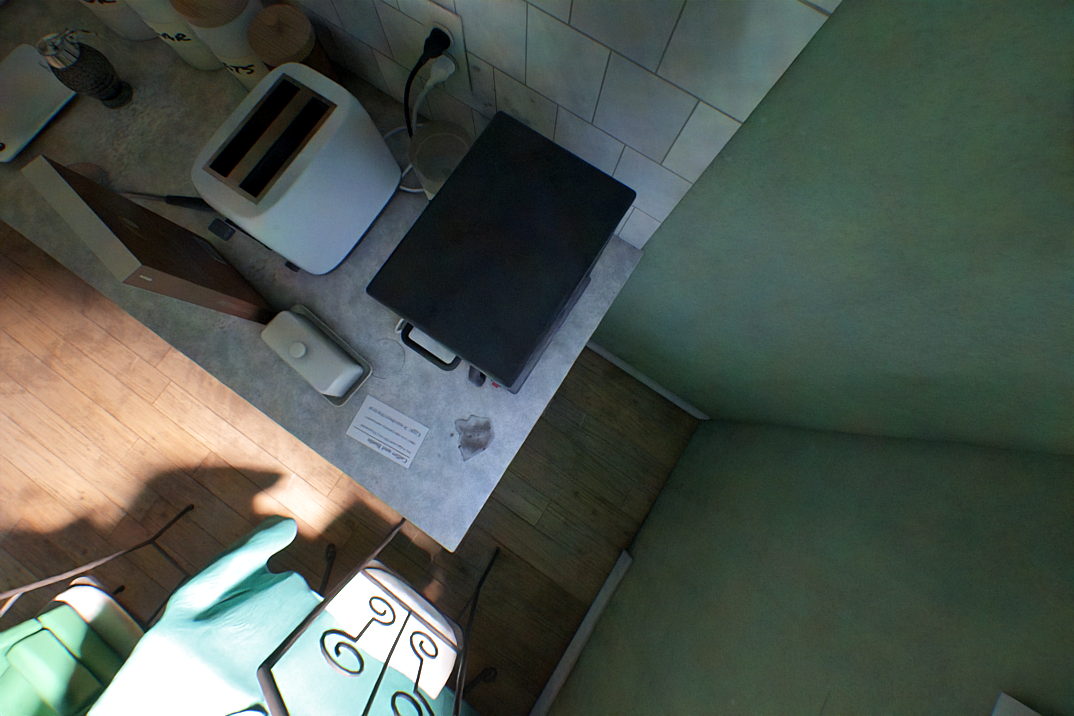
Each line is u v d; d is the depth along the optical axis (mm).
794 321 621
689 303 777
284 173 513
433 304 369
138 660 728
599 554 1465
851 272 467
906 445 726
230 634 822
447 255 376
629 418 1547
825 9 271
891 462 733
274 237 540
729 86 355
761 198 451
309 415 653
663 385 1463
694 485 1308
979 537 551
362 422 649
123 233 460
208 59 736
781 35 299
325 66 660
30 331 1610
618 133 485
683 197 526
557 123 536
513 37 452
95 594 1036
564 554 1465
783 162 396
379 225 708
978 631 496
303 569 1459
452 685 1395
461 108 643
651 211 582
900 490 687
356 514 1490
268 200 507
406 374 664
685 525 1218
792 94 336
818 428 942
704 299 729
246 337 675
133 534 1480
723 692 766
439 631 937
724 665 800
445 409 654
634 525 1481
